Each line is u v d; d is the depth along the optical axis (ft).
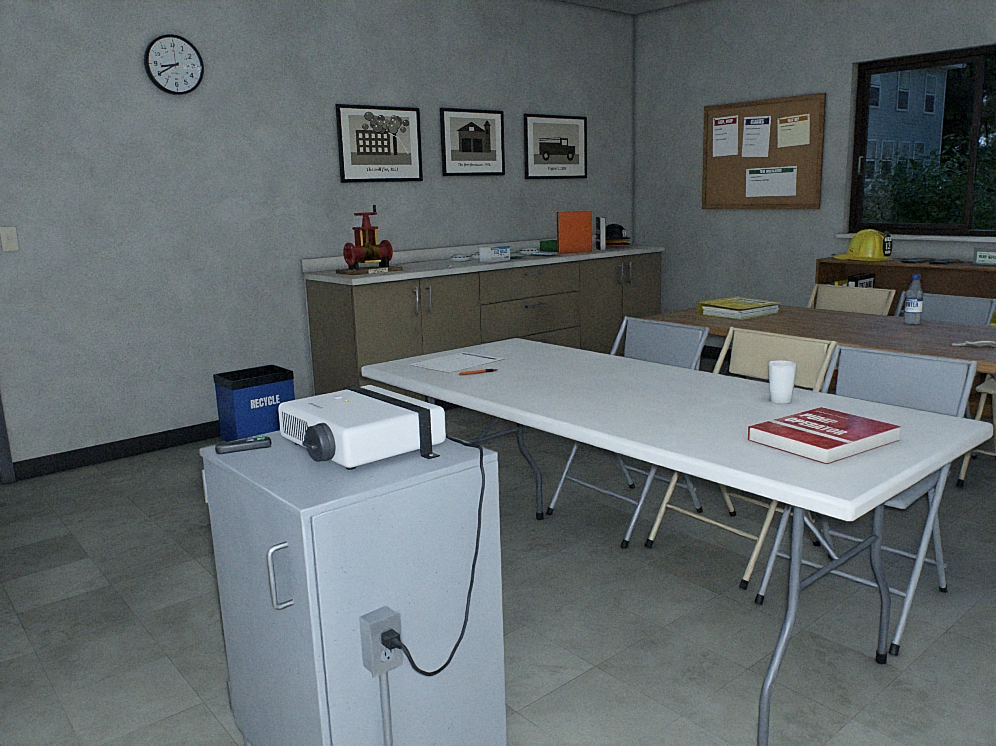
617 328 19.254
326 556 4.778
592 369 8.901
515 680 7.302
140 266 13.752
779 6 17.682
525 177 19.109
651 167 21.129
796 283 18.493
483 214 18.479
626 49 20.731
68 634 8.280
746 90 18.648
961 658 7.390
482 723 5.871
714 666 7.416
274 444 5.879
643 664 7.486
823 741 6.355
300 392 16.114
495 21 17.874
